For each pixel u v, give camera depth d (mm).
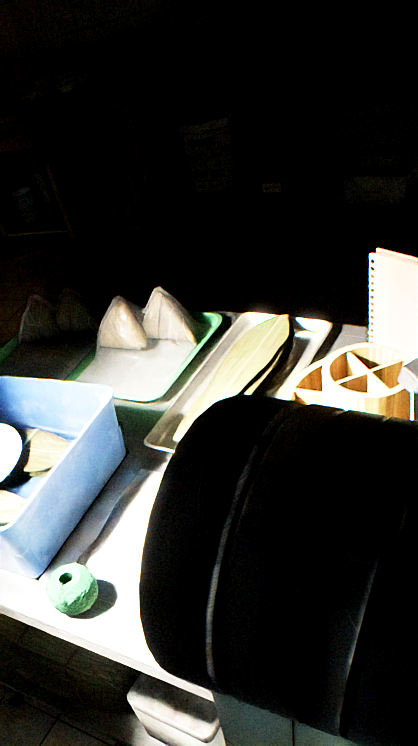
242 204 2681
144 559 176
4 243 3793
